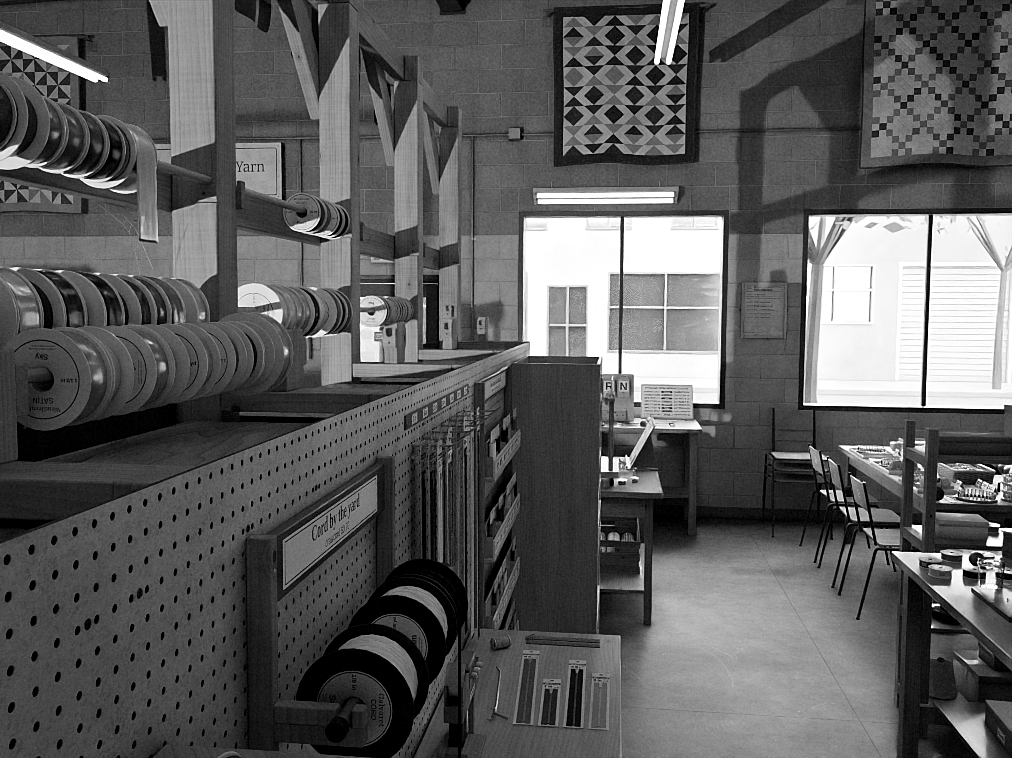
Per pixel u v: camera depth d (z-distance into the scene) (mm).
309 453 1199
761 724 3959
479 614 2456
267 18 2239
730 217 7640
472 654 1879
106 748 729
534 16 7721
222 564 939
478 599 2435
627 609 5450
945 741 3819
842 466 7669
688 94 7500
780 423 7575
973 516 3932
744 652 4784
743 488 7781
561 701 2104
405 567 1406
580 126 7633
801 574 6194
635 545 5482
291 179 8075
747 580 6048
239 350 1384
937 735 3872
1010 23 7157
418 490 1867
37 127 1092
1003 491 5060
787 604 5564
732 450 7770
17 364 915
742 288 7650
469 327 7973
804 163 7538
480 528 2599
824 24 7446
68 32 8231
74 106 8155
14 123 1046
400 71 3212
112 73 8207
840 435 7654
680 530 7394
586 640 2486
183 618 856
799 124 7522
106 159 1238
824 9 7440
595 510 3473
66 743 676
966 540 3837
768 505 7766
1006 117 7216
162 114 8177
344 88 2451
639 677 4451
